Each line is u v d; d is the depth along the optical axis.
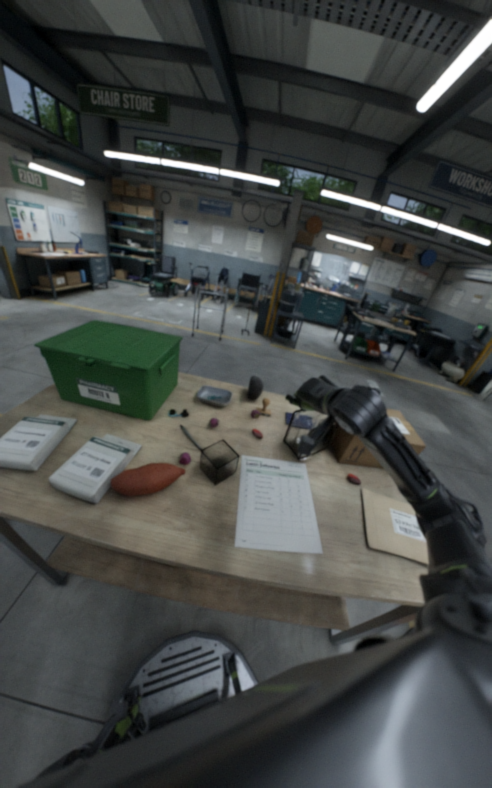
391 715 0.069
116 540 0.449
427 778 0.058
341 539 0.546
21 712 0.637
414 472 0.336
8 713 0.628
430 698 0.073
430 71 2.493
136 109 2.494
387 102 3.060
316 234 5.512
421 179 4.689
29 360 2.327
